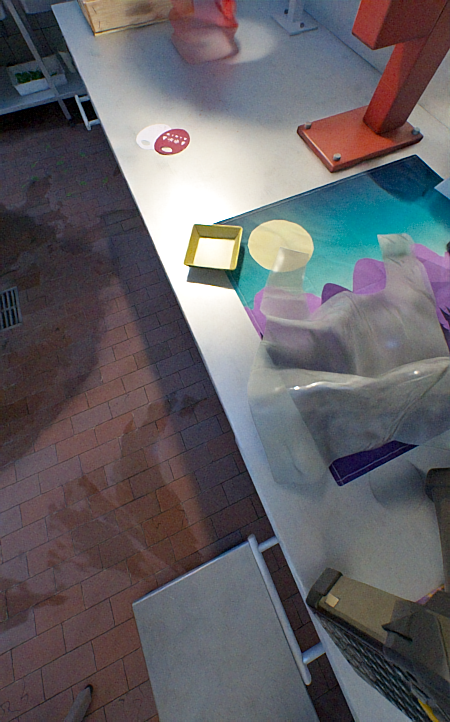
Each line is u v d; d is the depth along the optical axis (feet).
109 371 3.867
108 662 2.720
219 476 3.342
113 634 2.799
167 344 4.015
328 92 1.654
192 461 3.410
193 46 1.880
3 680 2.679
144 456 3.438
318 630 0.801
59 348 4.010
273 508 0.830
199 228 1.190
